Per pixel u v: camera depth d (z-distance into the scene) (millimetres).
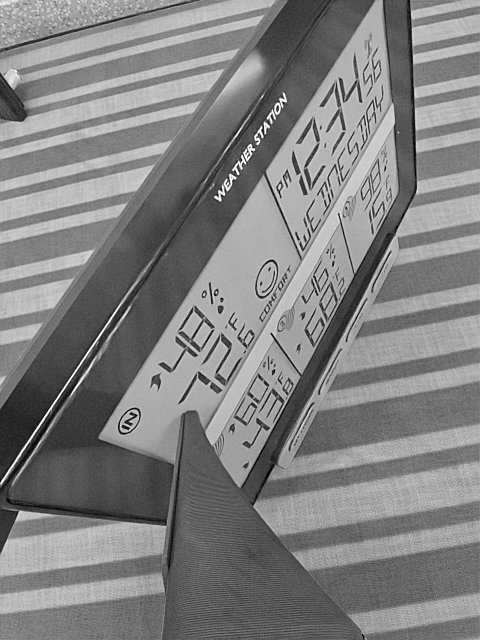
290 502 198
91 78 304
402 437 201
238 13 307
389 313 221
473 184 239
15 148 292
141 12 426
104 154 280
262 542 81
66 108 298
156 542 200
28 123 298
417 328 217
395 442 201
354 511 194
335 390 212
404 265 229
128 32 315
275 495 200
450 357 210
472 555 182
